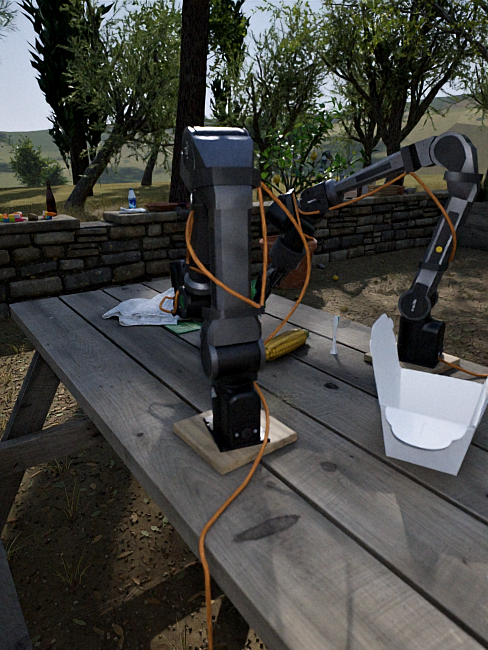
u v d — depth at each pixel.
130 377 0.925
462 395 0.701
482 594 0.458
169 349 1.062
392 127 9.504
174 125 9.940
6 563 0.865
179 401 0.831
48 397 1.361
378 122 9.677
